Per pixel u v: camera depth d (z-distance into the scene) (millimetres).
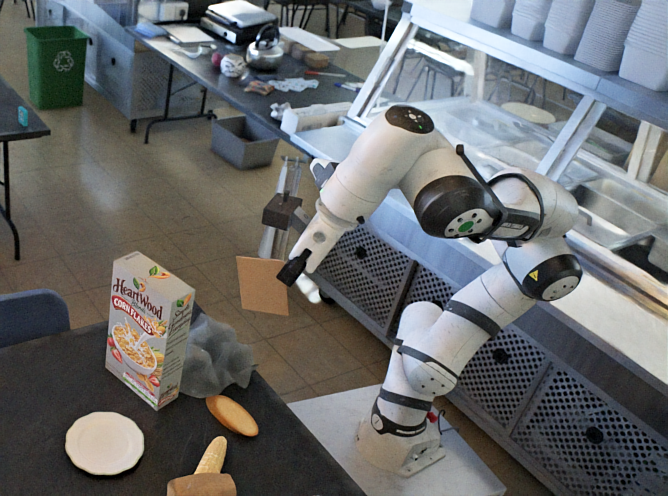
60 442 1454
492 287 1356
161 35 4022
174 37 4014
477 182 966
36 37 4762
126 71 4430
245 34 3987
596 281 1940
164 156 4379
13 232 3203
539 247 1221
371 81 2691
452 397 2552
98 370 1643
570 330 2080
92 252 3381
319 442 1524
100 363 1664
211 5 4336
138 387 1574
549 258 1202
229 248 3534
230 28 4035
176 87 4552
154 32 3975
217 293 3195
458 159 998
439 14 2455
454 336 1399
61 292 3087
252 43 3683
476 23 2376
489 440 2584
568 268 1188
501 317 1360
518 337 2288
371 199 1020
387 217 2657
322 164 1090
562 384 2151
